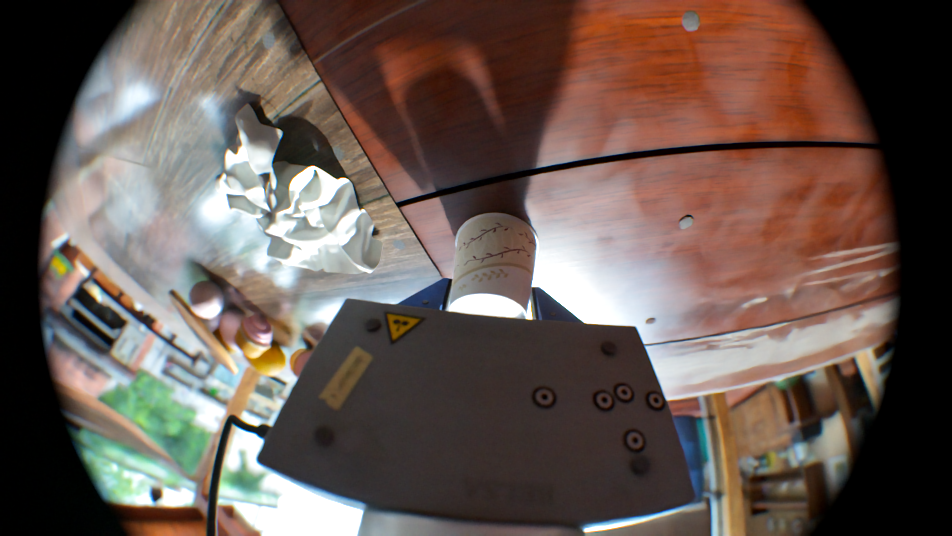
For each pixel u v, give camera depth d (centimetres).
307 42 9.2
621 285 19.1
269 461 5.4
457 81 10.6
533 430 7.1
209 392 430.6
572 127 11.4
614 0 6.7
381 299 25.5
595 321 23.2
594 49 8.4
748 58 6.2
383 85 11.0
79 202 23.8
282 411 6.8
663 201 13.2
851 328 16.4
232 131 13.0
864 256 9.6
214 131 13.0
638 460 5.9
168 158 14.8
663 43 7.4
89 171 16.2
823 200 8.9
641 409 7.4
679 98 8.9
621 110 10.2
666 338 23.8
